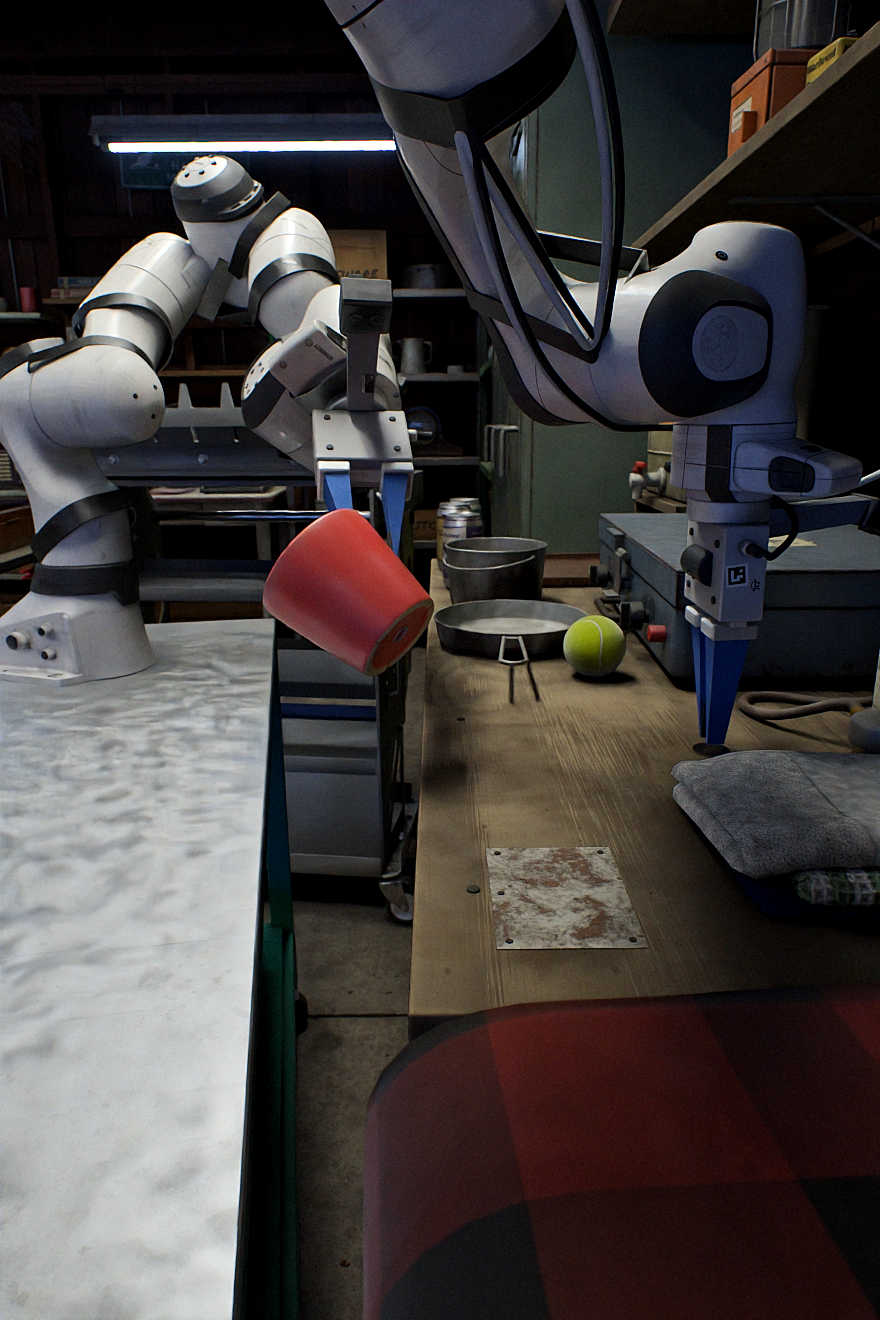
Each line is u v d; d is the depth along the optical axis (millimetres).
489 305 593
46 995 477
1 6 3905
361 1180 1249
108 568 1052
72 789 746
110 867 614
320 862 1851
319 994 1655
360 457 748
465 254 565
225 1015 460
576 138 1576
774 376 592
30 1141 380
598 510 1755
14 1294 314
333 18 3658
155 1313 306
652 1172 210
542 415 644
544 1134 221
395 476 743
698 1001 274
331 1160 1283
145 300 1067
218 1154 373
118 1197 352
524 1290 184
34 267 4196
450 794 638
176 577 2002
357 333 728
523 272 589
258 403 874
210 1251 329
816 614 846
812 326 1293
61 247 4137
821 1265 187
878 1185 208
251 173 4008
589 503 1751
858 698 806
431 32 407
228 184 1064
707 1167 212
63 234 4114
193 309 1157
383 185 4109
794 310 583
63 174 4090
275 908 1482
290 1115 1101
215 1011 463
